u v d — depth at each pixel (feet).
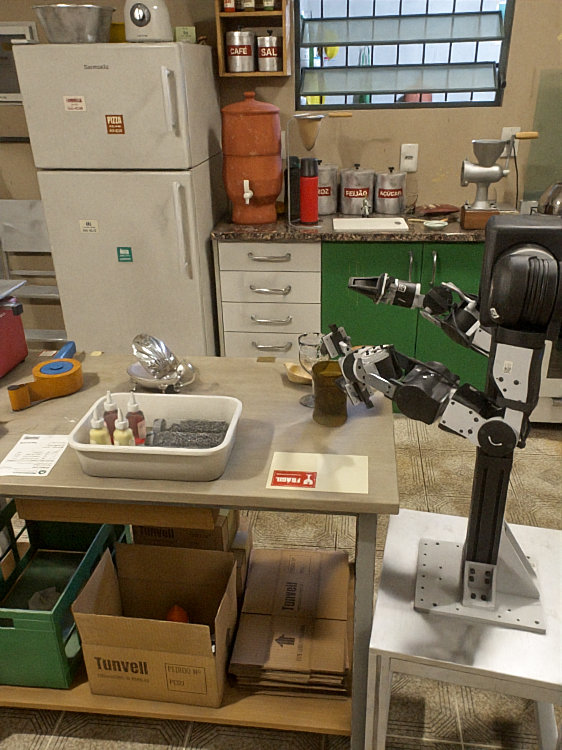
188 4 9.083
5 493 3.906
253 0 8.584
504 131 9.283
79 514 4.213
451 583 4.494
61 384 4.839
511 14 8.831
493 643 4.071
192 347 8.930
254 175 8.609
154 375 4.764
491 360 3.177
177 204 7.899
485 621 4.214
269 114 8.419
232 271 8.992
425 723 5.289
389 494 3.696
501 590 4.400
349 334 9.198
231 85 9.460
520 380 3.125
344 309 9.044
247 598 5.409
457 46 17.954
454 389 3.398
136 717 5.389
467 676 3.964
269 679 4.864
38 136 7.934
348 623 5.510
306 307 9.095
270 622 5.173
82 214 8.291
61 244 8.499
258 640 5.014
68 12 7.544
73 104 7.720
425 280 8.734
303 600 5.376
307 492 3.727
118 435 3.933
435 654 4.001
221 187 9.739
